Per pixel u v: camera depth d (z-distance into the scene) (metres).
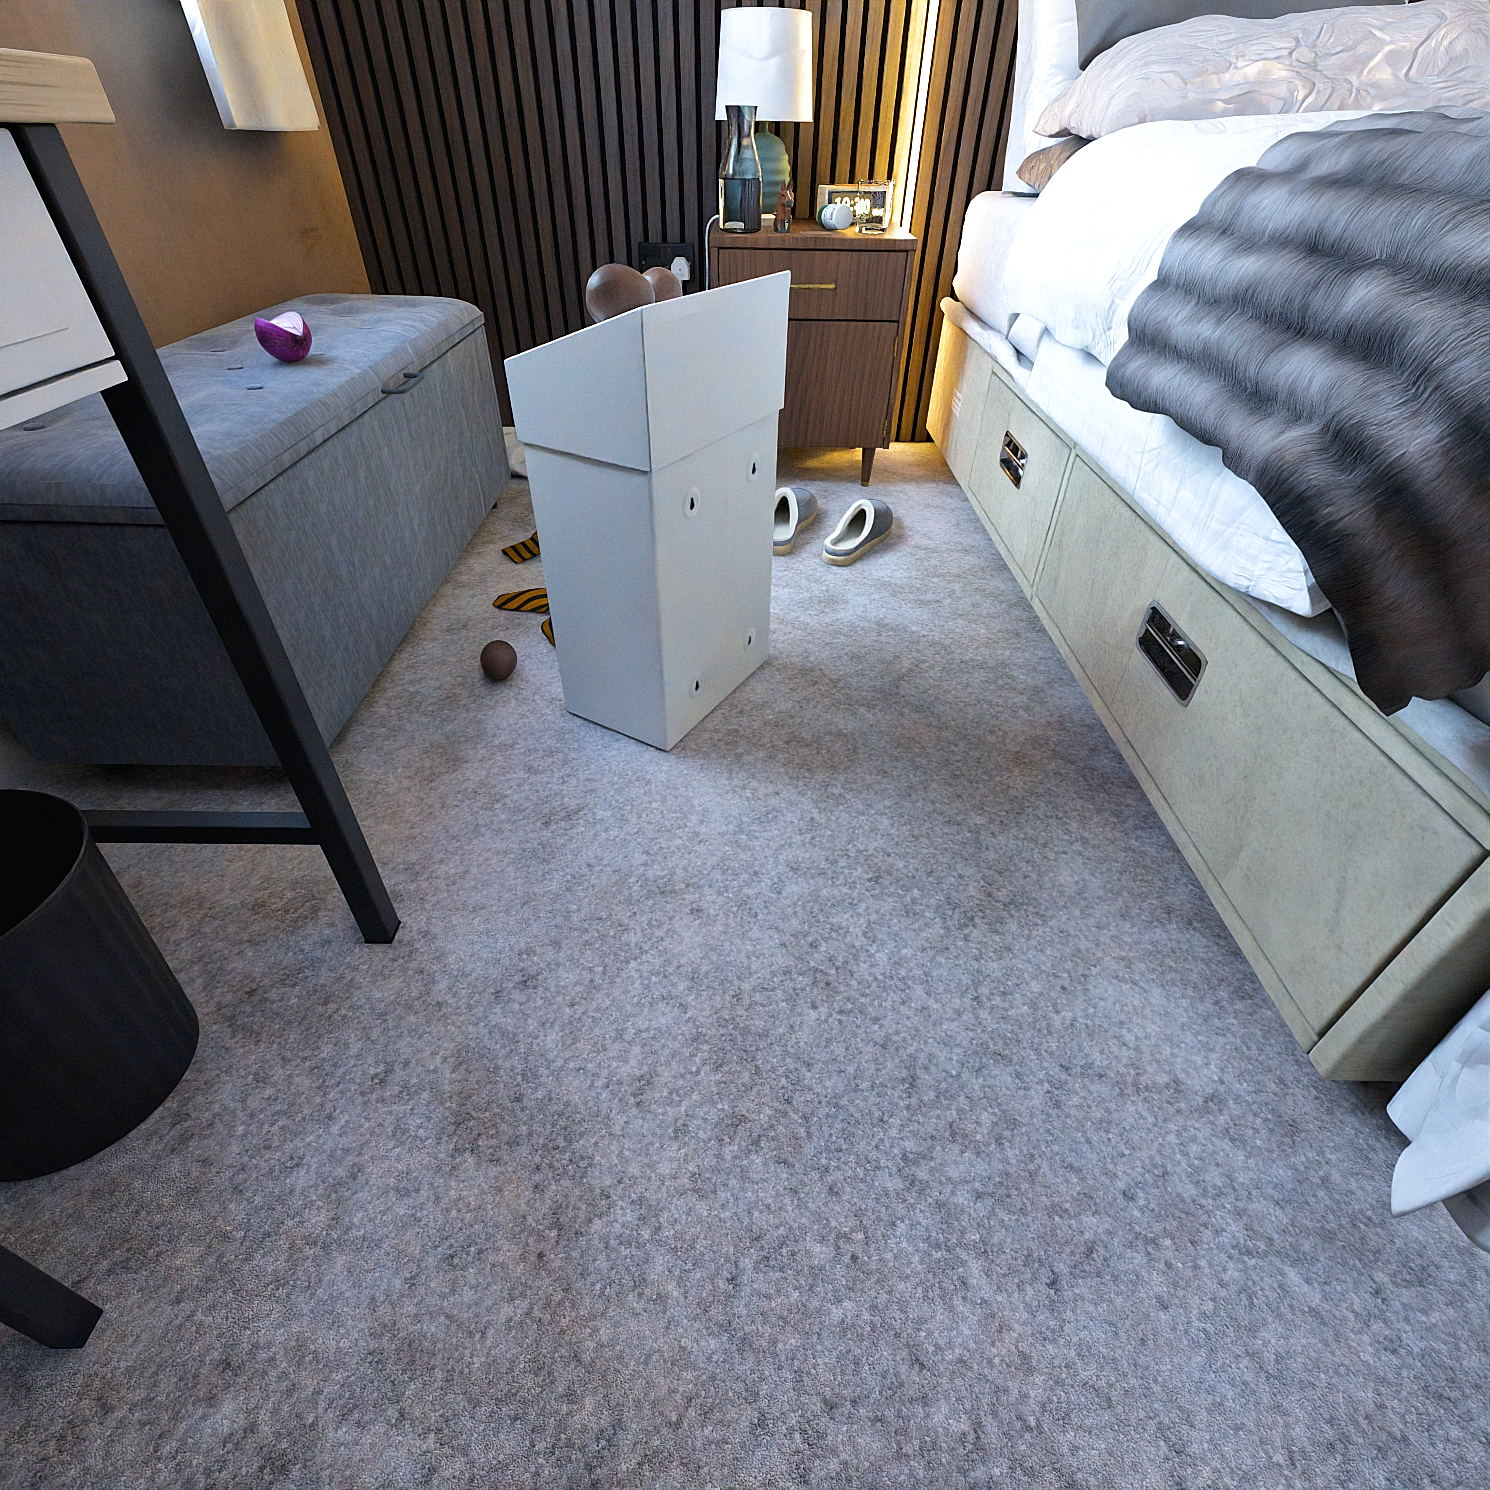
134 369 0.501
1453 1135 0.603
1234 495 0.756
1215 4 1.447
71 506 0.808
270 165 1.647
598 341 0.823
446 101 1.839
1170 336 0.753
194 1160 0.694
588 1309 0.610
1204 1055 0.787
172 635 0.906
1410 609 0.500
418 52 1.787
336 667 1.081
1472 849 0.574
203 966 0.850
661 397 0.850
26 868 0.715
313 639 1.023
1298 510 0.497
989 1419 0.564
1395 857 0.638
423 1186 0.678
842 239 1.658
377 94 1.841
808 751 1.160
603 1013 0.811
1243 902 0.823
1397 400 0.480
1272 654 0.785
